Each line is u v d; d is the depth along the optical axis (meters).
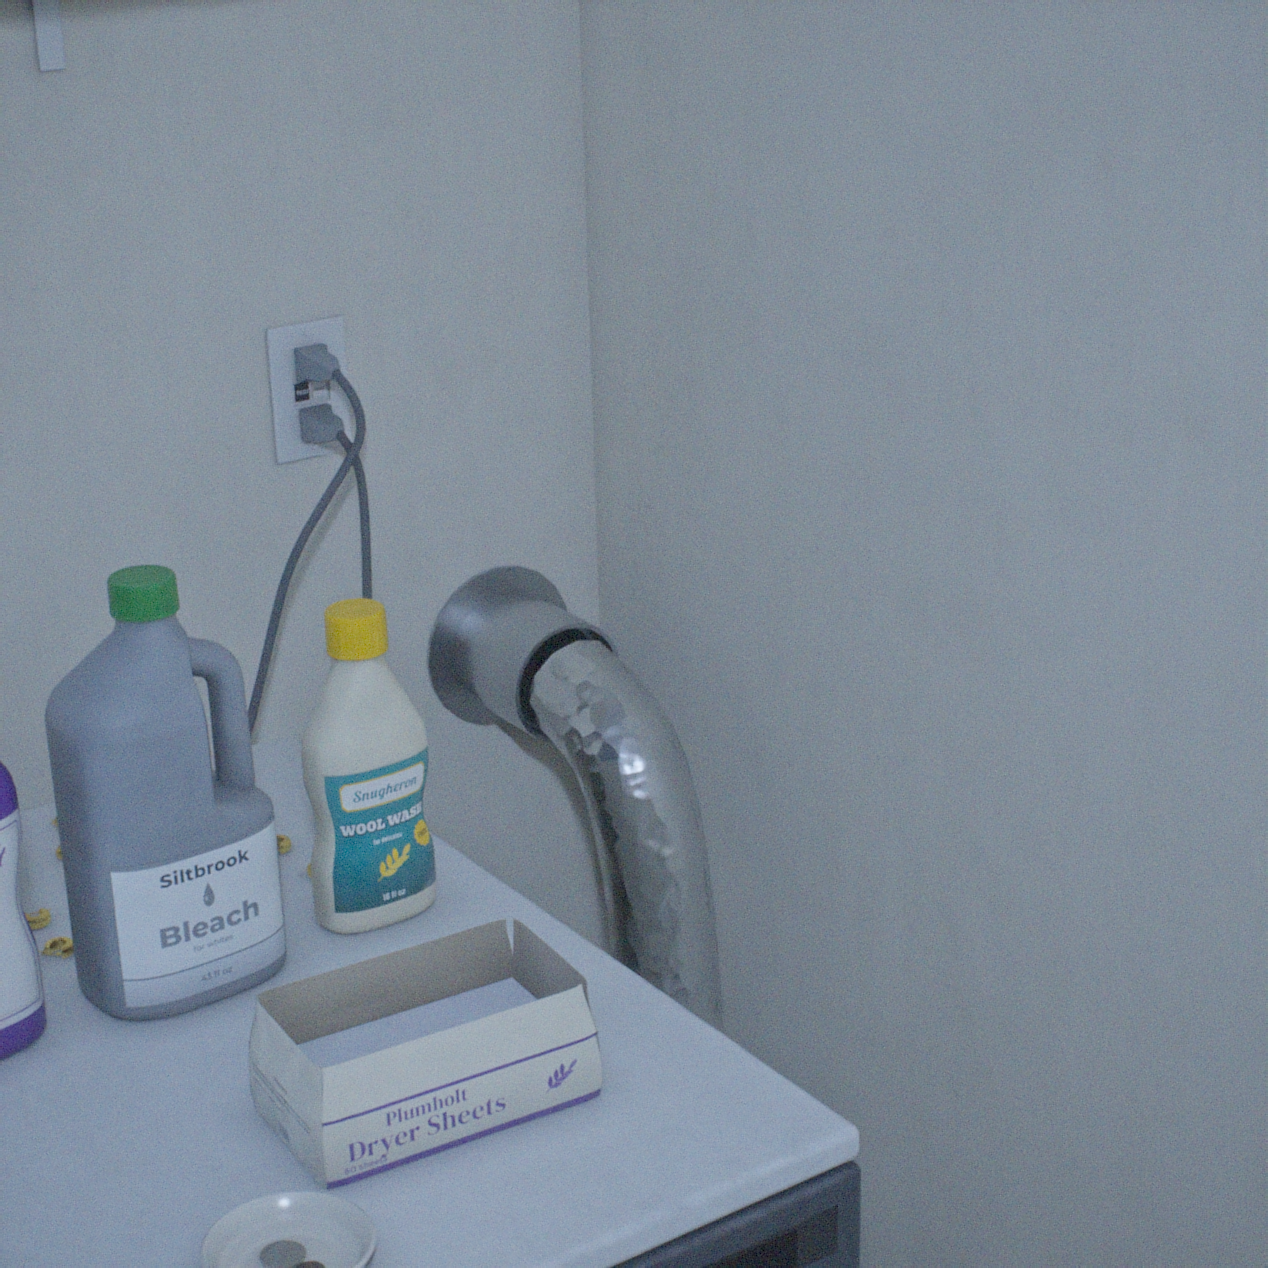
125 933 1.468
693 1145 1.356
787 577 1.991
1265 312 1.508
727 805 2.145
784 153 1.865
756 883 2.136
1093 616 1.700
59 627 1.938
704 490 2.061
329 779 1.548
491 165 2.044
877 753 1.945
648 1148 1.355
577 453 2.182
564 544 2.203
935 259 1.750
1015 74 1.640
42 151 1.816
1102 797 1.736
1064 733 1.754
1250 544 1.563
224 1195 1.323
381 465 2.067
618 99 2.032
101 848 1.449
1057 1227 1.895
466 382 2.092
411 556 2.111
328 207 1.967
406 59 1.969
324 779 1.548
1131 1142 1.798
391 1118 1.329
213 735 1.512
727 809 2.147
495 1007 1.439
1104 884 1.756
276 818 1.758
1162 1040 1.744
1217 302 1.539
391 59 1.961
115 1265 1.268
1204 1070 1.714
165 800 1.447
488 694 2.117
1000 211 1.683
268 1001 1.387
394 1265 1.261
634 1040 1.461
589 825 2.317
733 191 1.930
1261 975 1.646
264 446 1.997
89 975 1.501
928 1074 1.989
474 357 2.089
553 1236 1.281
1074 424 1.671
